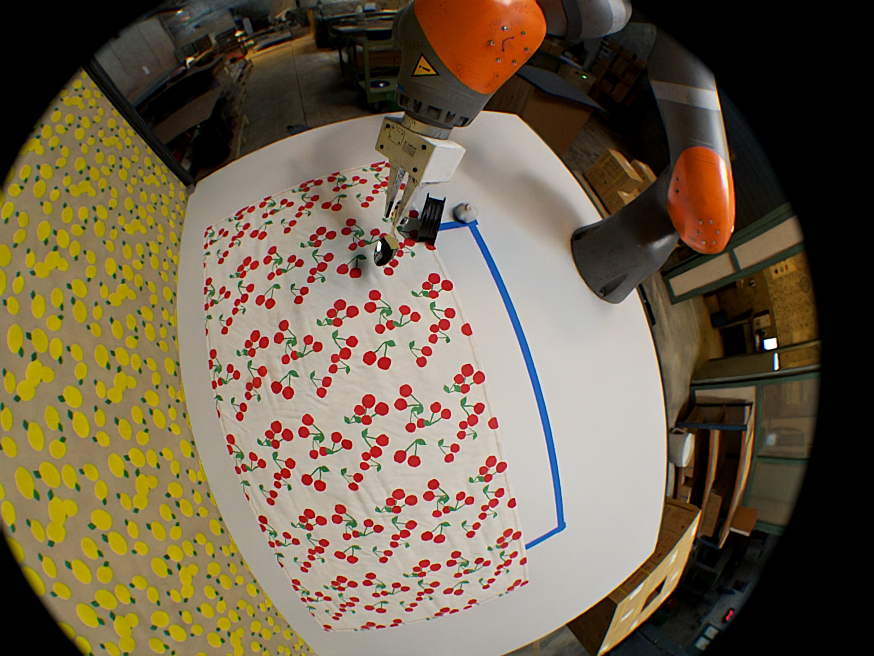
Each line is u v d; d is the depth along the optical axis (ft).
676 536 1.539
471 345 1.502
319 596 1.267
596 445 1.421
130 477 0.718
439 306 1.530
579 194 1.707
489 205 1.641
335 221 1.605
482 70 0.342
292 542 1.332
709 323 4.505
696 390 3.846
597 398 1.465
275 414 1.443
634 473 1.378
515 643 1.143
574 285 1.569
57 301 0.371
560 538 1.329
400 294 1.537
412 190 0.913
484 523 1.361
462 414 1.452
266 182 1.675
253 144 5.022
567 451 1.420
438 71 0.376
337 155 1.707
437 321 1.518
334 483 1.395
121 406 0.818
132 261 1.004
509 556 1.318
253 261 1.569
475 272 1.564
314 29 4.916
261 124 5.195
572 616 1.162
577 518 1.347
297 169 1.689
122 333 0.915
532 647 3.147
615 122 5.545
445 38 0.253
